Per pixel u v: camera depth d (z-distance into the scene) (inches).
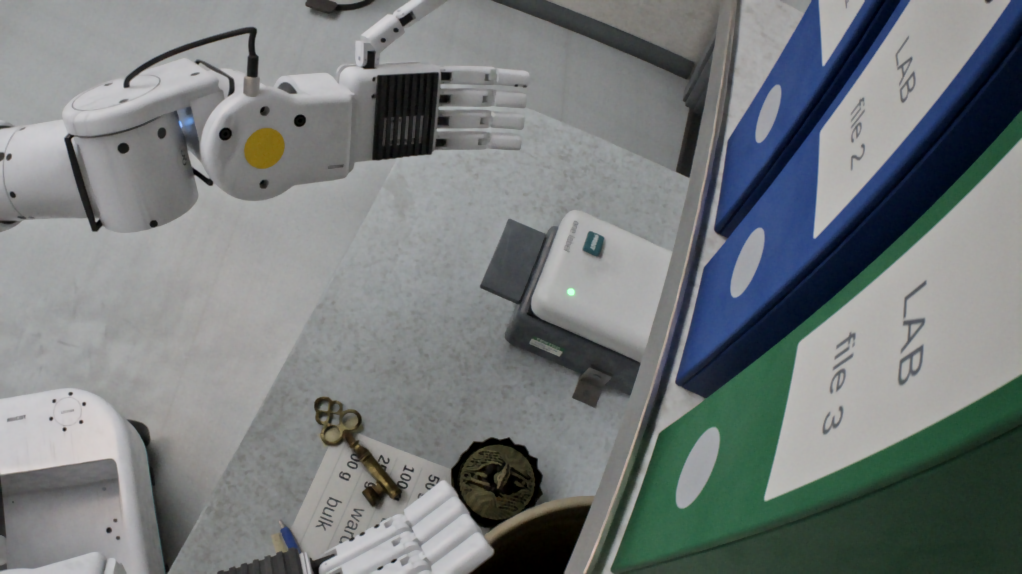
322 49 86.17
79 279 74.09
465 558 13.23
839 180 7.07
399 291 33.13
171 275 73.87
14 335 71.67
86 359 70.32
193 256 74.70
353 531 28.68
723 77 13.93
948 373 3.80
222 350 70.27
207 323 71.51
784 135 9.83
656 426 11.07
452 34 86.77
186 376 69.27
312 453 30.15
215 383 68.88
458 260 33.68
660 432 10.89
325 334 32.39
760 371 7.73
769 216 9.38
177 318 71.85
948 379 3.78
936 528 4.32
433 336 32.15
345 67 23.28
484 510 26.73
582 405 30.48
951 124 4.79
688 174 76.97
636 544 9.49
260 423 30.78
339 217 76.00
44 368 70.04
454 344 31.95
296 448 30.27
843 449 5.03
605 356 28.48
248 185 20.74
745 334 9.23
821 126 8.11
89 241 75.97
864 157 6.47
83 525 55.03
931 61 5.13
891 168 5.72
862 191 6.33
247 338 70.70
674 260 12.97
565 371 31.18
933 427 3.77
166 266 74.33
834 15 8.46
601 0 80.64
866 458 4.59
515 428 30.22
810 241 7.51
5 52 89.04
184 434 66.86
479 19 87.88
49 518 55.29
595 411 30.33
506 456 27.36
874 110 6.43
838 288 7.43
